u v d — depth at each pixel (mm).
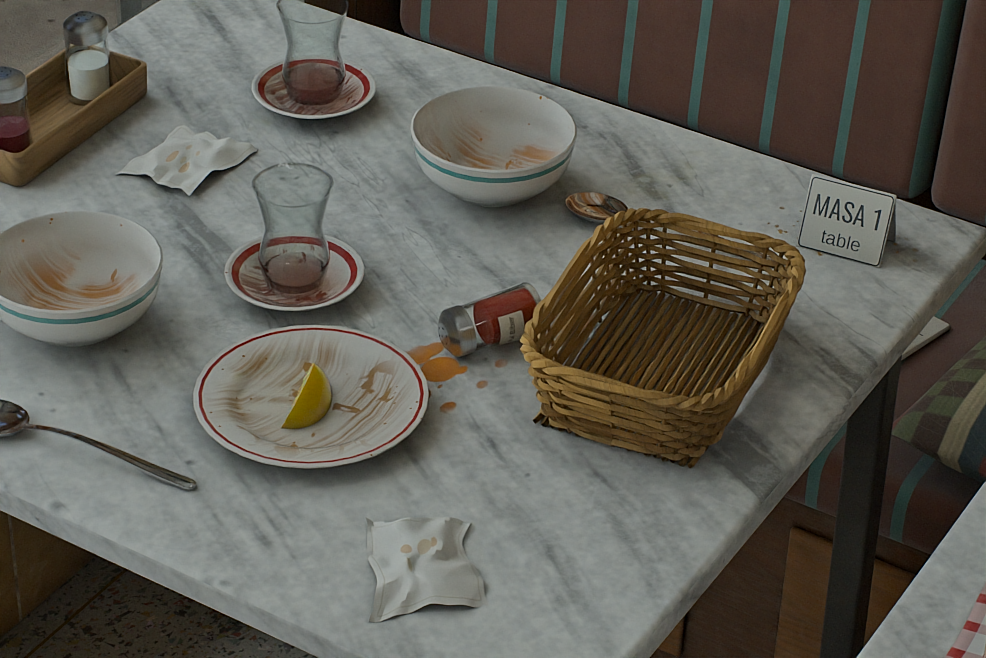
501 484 1721
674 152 2089
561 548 1667
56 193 2010
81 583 2751
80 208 1993
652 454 1747
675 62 2599
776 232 1993
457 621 1605
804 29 2500
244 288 1884
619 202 2007
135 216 1986
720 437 1760
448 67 2197
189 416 1774
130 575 2764
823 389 1822
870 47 2469
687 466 1743
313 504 1698
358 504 1699
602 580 1642
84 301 1875
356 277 1893
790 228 1998
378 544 1663
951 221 2013
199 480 1715
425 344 1854
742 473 1739
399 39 2236
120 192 2014
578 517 1694
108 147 2070
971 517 1706
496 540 1672
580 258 1831
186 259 1938
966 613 1625
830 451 2240
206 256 1942
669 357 1841
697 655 2483
